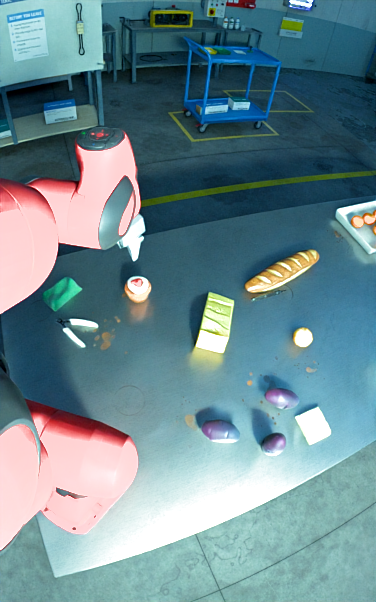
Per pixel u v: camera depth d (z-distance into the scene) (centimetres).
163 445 77.0
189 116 346.3
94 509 62.2
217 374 88.5
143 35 399.2
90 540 63.0
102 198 42.6
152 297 100.3
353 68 549.4
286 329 98.2
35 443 16.2
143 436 77.7
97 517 65.3
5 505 12.1
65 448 39.3
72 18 186.7
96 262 105.9
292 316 101.0
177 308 98.9
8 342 87.6
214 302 99.0
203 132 327.6
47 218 24.7
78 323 92.1
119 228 45.8
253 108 342.8
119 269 105.1
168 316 97.2
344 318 102.4
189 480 72.8
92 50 213.8
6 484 12.3
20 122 279.2
